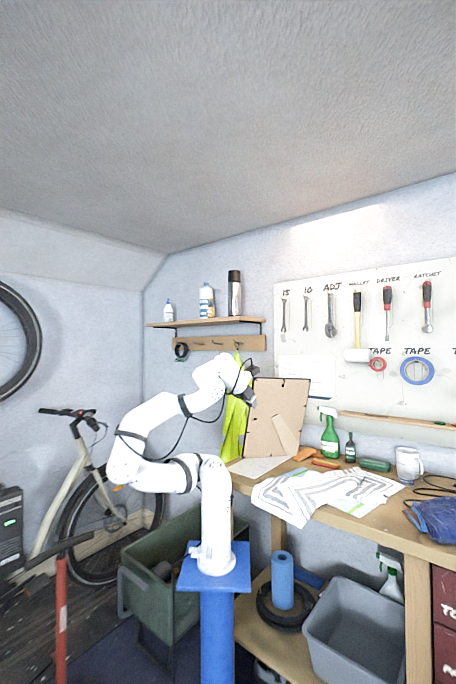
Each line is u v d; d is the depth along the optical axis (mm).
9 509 1421
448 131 972
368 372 1372
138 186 1289
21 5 601
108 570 1946
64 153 1063
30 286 1861
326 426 1443
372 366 1322
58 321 1980
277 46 688
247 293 1827
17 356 1802
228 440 1748
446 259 1197
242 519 1836
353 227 1448
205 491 983
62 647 1191
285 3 602
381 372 1338
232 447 1721
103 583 1778
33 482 1853
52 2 596
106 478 1815
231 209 1518
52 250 1794
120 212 1539
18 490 1455
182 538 1774
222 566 983
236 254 1881
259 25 643
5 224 1554
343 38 672
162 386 2308
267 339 1738
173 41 675
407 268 1280
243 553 1065
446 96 833
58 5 601
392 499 1038
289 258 1656
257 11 616
